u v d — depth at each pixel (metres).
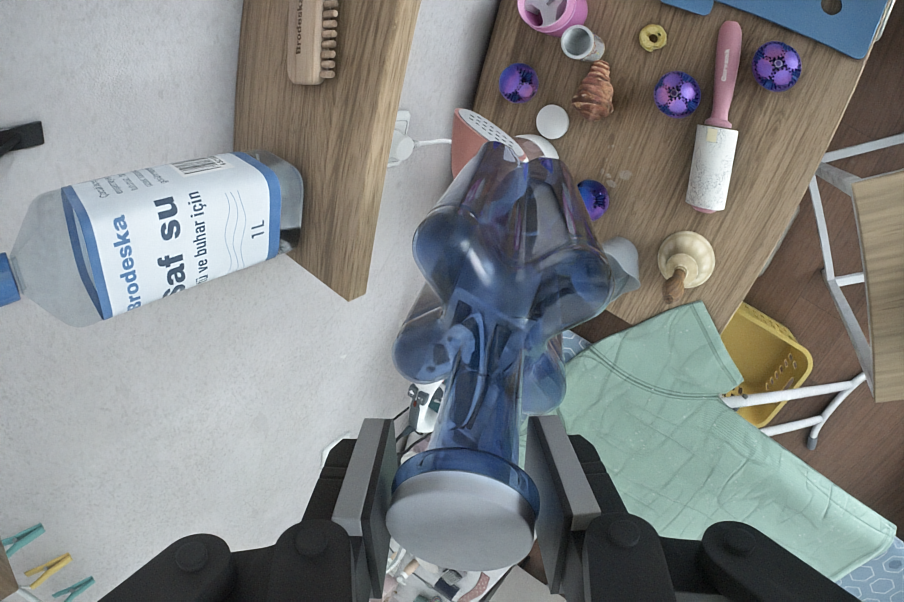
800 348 1.027
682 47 0.471
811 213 1.055
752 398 0.882
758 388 1.284
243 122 0.375
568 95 0.584
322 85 0.298
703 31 0.448
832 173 0.610
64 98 0.245
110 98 0.276
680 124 0.509
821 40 0.364
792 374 1.106
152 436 0.481
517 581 2.146
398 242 0.744
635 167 0.566
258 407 0.645
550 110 0.603
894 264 0.472
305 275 0.594
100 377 0.384
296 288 0.591
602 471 0.085
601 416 0.721
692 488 0.654
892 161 0.862
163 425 0.491
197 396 0.523
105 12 0.236
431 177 0.723
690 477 0.651
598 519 0.064
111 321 0.371
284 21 0.299
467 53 0.621
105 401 0.400
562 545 0.069
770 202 0.473
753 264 0.511
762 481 0.568
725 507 0.625
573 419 0.759
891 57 0.771
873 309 0.509
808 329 1.155
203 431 0.561
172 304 0.429
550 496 0.078
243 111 0.369
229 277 0.482
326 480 0.082
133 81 0.285
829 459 1.203
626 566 0.054
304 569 0.054
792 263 1.134
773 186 0.464
